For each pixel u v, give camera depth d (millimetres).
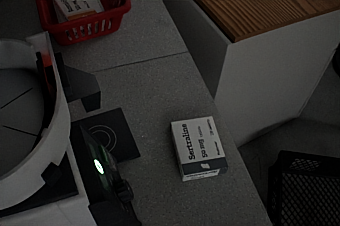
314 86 1514
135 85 621
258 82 1189
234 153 553
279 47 1070
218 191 514
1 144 318
